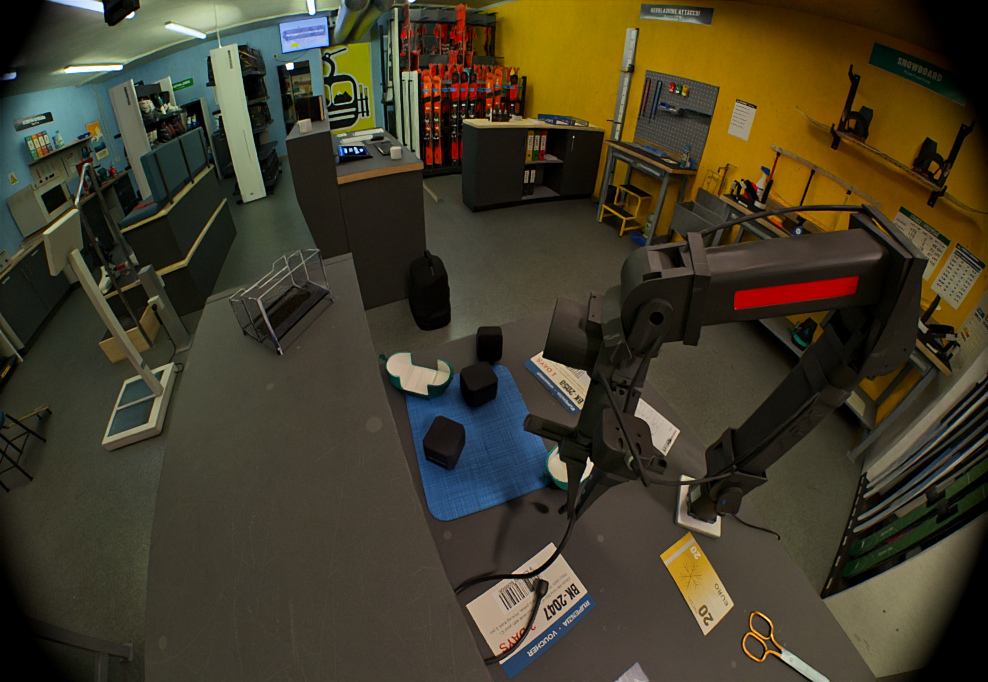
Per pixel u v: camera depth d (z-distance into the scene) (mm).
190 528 170
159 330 1862
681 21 2056
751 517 406
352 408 272
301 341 328
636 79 2783
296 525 193
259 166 3632
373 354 321
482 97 4157
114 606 620
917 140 791
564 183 3639
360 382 294
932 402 777
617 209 3227
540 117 3297
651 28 2363
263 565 168
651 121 2808
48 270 1769
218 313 355
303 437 246
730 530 397
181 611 127
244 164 3485
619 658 290
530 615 335
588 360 301
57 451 966
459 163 4526
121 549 795
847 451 1328
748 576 338
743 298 211
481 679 137
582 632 318
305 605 156
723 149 2221
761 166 1893
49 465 885
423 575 181
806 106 1434
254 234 3026
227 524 181
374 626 154
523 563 387
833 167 1404
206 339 318
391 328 2019
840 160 1338
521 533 417
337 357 315
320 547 185
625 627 318
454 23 4080
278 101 5026
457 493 455
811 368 233
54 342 1597
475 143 2926
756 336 2157
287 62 4670
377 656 142
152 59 3078
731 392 1731
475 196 3248
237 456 223
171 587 136
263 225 3191
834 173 1411
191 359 293
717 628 295
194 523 174
